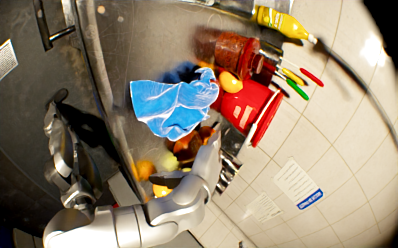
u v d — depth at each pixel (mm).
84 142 1087
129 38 146
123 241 139
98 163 1349
